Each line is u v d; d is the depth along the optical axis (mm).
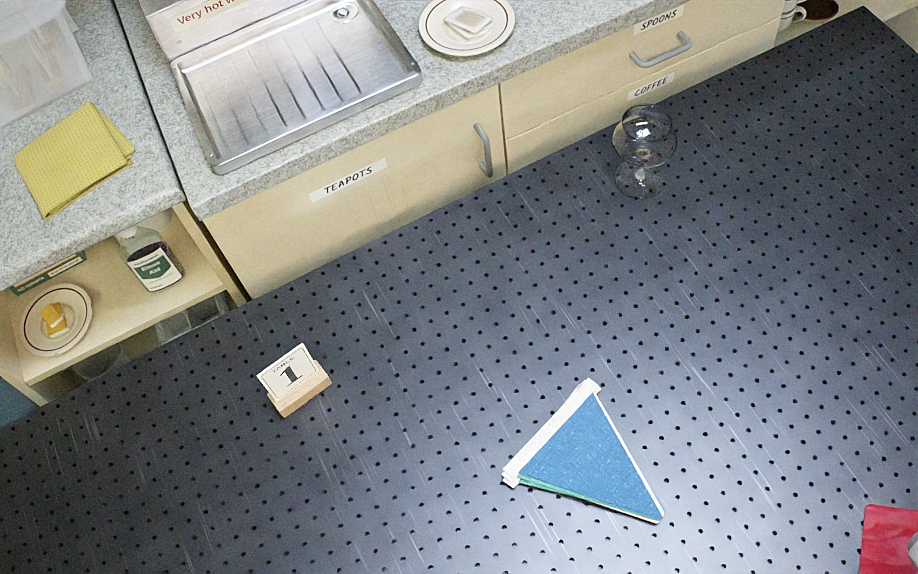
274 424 1109
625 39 1360
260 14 1295
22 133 1266
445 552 1002
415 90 1227
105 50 1346
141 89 1293
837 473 1003
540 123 1428
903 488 983
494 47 1234
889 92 1308
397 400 1112
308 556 1013
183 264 1476
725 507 997
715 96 1332
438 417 1094
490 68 1236
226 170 1169
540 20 1280
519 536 1004
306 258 1406
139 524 1050
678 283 1163
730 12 1437
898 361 1070
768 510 989
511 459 1068
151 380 1158
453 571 989
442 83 1229
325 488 1057
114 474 1089
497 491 1036
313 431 1099
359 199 1354
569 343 1132
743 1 1430
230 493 1063
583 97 1429
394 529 1022
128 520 1054
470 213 1256
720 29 1463
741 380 1081
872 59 1347
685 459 1034
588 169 1278
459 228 1244
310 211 1318
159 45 1336
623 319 1143
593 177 1270
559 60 1323
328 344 1164
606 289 1169
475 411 1094
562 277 1185
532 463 1029
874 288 1129
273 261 1369
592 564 978
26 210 1182
